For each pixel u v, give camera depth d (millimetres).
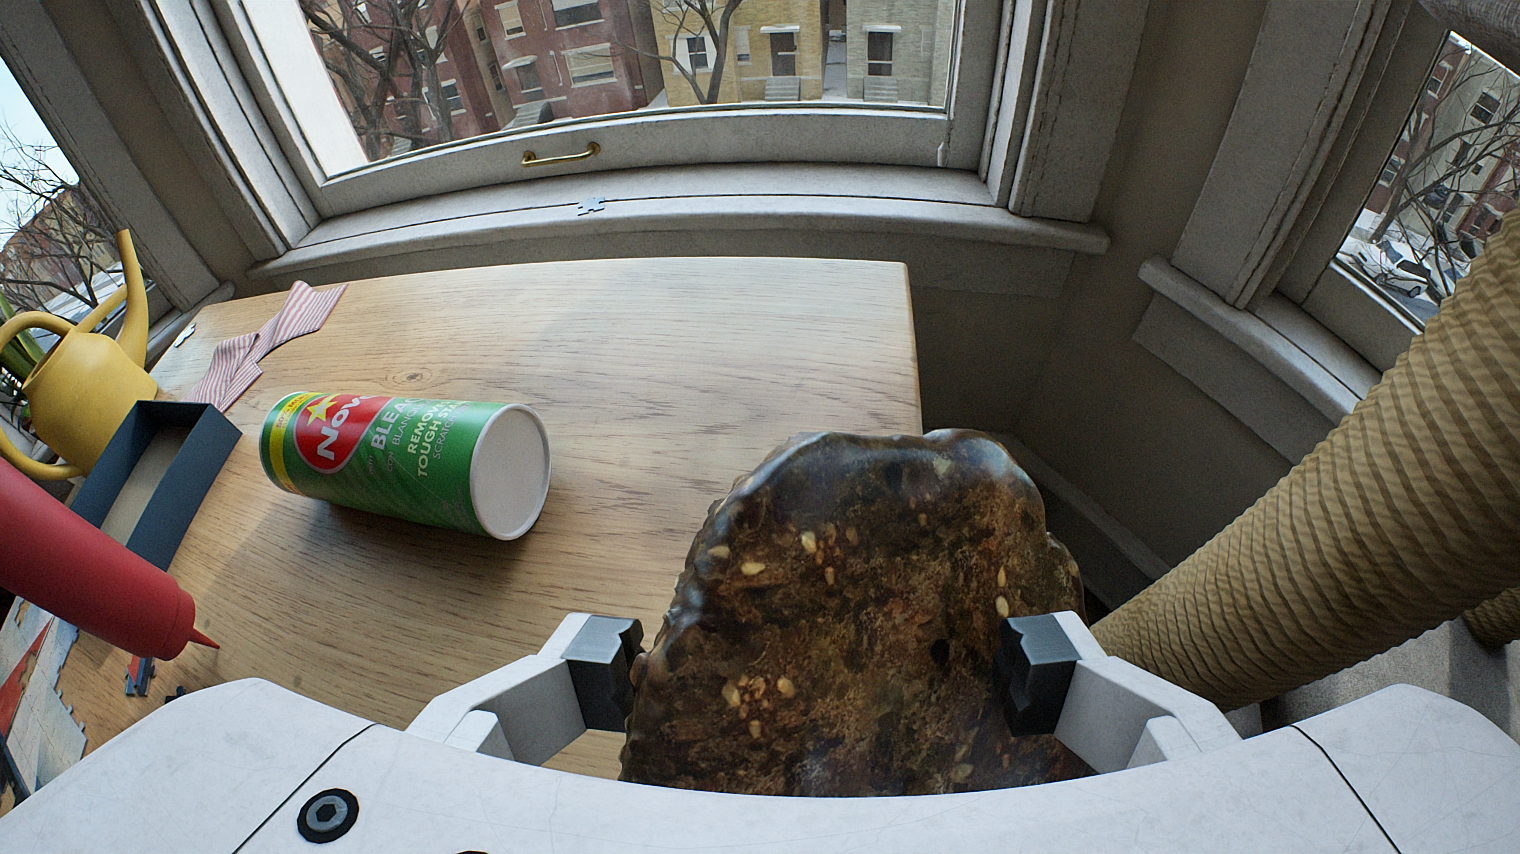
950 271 644
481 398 318
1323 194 303
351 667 212
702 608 84
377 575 244
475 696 72
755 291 355
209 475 295
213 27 445
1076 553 895
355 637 222
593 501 264
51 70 278
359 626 226
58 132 342
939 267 643
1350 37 192
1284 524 142
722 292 358
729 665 81
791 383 301
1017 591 103
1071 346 702
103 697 183
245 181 629
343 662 213
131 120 448
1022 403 845
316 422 229
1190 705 56
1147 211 493
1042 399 807
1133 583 792
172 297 672
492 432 221
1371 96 230
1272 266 390
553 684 82
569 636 91
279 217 712
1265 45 265
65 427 269
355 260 712
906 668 93
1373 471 99
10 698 160
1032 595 104
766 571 88
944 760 89
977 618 98
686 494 262
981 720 94
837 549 93
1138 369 618
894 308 334
